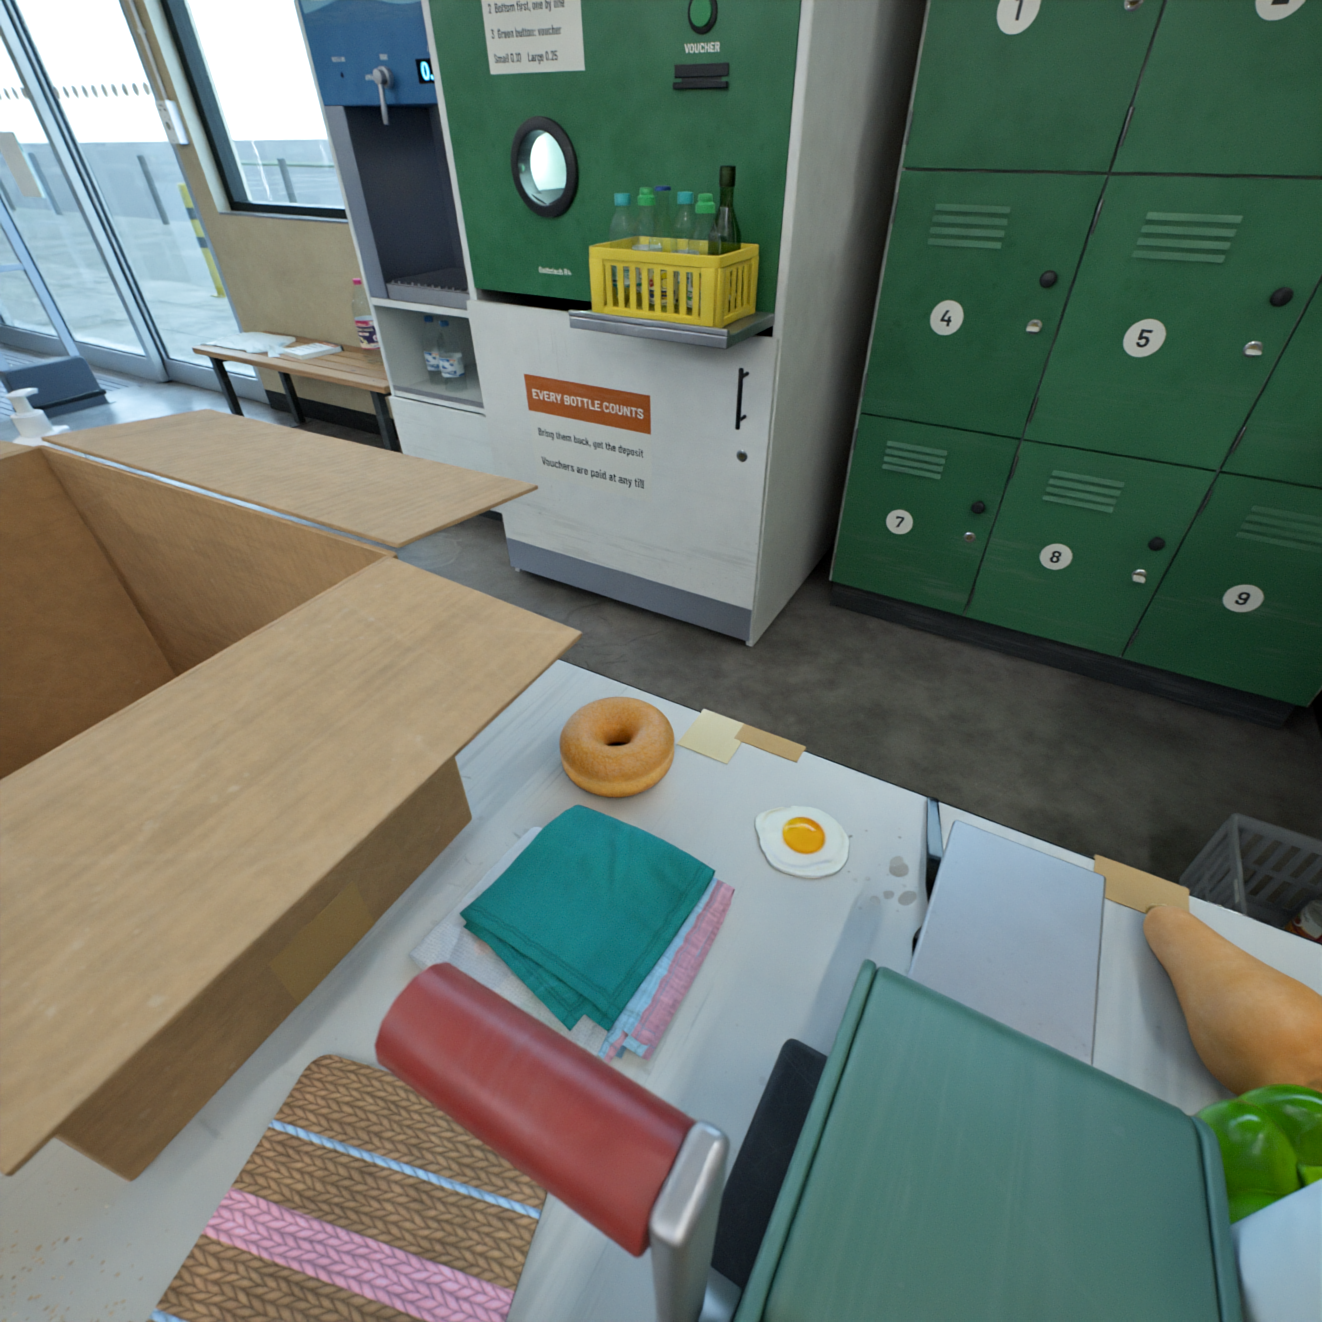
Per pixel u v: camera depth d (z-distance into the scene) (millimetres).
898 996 258
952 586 2000
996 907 349
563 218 1632
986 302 1578
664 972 414
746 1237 298
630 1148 123
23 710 538
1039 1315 181
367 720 276
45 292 3653
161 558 509
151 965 197
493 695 292
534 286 1772
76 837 226
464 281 2361
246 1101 367
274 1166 340
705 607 2059
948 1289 185
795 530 2098
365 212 2249
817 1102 225
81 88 3370
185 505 447
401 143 2273
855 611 2271
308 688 287
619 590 2203
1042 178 1412
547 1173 126
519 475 2146
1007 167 1430
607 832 478
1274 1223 190
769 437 1668
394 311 2541
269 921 209
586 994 394
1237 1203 269
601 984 399
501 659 310
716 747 574
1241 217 1301
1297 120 1204
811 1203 199
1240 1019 346
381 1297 302
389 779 254
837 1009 404
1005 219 1478
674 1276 124
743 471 1743
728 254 1324
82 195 3719
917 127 1467
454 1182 335
